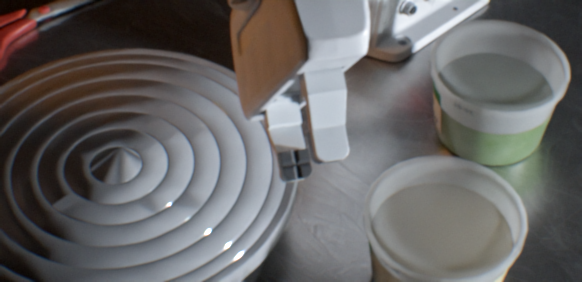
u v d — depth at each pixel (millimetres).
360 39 526
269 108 660
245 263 744
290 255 838
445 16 1062
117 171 804
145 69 893
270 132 661
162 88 877
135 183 795
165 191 791
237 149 827
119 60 901
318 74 554
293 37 529
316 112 555
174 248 750
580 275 834
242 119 853
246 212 779
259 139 837
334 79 556
